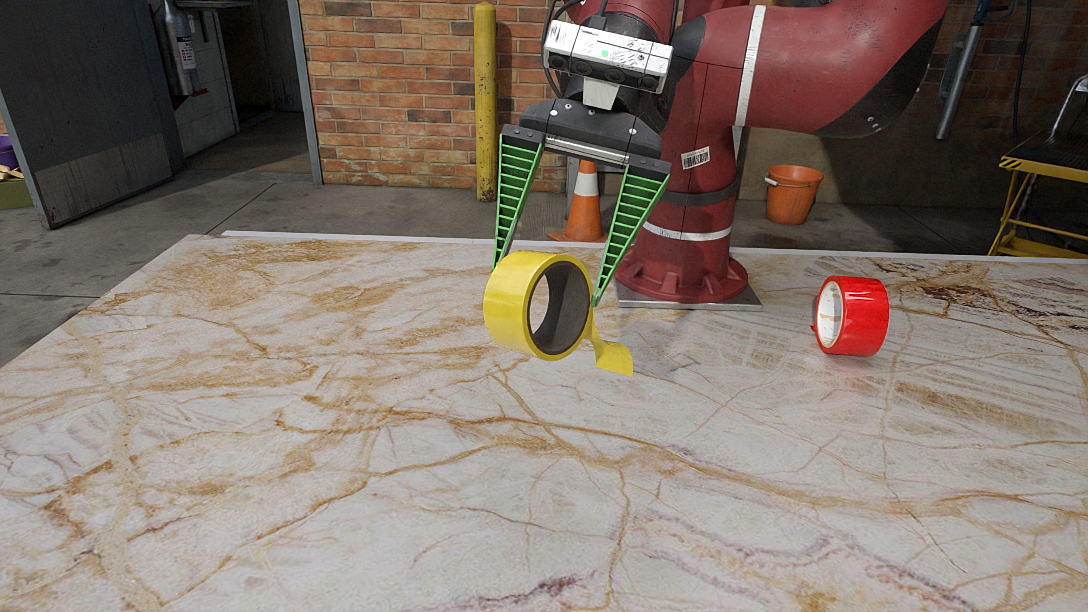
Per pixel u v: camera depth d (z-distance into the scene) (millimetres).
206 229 3023
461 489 572
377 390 703
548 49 445
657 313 884
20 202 3207
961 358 801
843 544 529
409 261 1016
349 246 1063
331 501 555
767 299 933
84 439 617
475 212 3352
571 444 632
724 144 836
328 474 584
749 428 663
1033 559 521
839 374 760
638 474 596
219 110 4503
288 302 880
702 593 483
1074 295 978
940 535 541
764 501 570
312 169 3649
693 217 870
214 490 562
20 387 688
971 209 3653
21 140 2753
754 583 492
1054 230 2309
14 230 2940
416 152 3600
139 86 3362
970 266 1067
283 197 3474
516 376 735
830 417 684
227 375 720
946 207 3672
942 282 1006
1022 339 849
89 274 2554
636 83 455
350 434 635
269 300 883
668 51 442
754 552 519
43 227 2935
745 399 709
